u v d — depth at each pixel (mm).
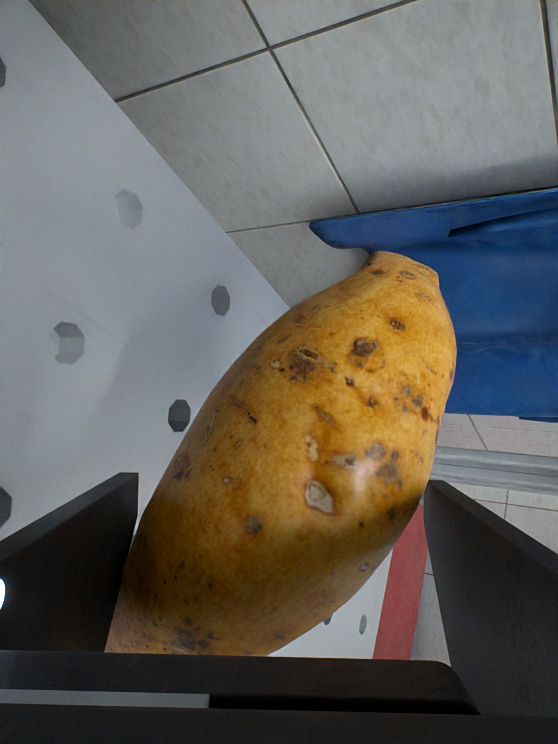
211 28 343
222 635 104
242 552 100
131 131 184
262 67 358
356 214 463
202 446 113
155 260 194
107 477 179
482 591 91
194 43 355
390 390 111
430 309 121
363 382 110
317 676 53
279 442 105
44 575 79
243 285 238
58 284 162
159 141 445
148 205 191
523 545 79
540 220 338
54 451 163
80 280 168
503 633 82
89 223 171
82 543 94
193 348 212
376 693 51
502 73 319
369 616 363
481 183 397
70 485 167
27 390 155
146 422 193
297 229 501
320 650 306
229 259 229
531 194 334
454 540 106
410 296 121
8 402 150
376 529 107
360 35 321
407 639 911
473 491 1070
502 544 83
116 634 116
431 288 126
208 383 220
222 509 102
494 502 1043
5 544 74
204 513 104
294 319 123
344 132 388
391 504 108
